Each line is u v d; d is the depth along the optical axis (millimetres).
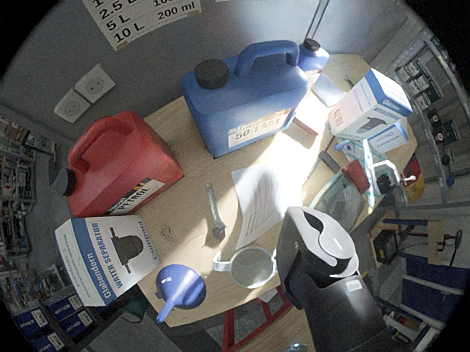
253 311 1201
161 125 440
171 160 332
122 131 199
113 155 208
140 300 1077
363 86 243
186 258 399
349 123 338
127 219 332
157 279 370
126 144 210
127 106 391
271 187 342
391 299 1135
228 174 423
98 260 189
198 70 191
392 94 185
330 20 290
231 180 421
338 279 106
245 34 335
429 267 627
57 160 1371
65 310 428
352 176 380
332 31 359
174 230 407
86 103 256
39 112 149
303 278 129
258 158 427
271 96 229
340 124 380
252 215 362
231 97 219
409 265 1039
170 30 232
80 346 287
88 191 203
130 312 916
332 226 157
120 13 114
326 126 440
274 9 246
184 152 430
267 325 384
